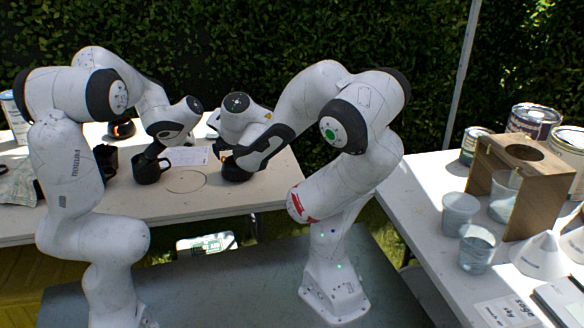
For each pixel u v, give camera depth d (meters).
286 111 0.932
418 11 2.360
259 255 1.370
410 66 2.474
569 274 1.096
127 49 2.109
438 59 2.483
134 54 2.129
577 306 0.962
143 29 2.049
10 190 1.335
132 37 2.086
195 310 1.180
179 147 1.675
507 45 2.605
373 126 0.782
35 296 1.449
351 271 1.183
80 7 1.959
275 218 2.418
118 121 1.783
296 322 1.147
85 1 1.921
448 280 1.078
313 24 2.242
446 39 2.422
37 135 0.752
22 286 1.496
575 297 0.981
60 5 1.943
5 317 1.510
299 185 1.039
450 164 1.572
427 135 2.755
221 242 2.145
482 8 2.440
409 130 2.690
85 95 0.773
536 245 1.092
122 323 1.017
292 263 1.339
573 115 2.375
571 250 1.150
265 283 1.267
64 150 0.769
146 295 1.225
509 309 0.997
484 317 0.978
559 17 2.384
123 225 0.905
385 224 2.368
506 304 1.009
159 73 2.206
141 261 1.597
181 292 1.235
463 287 1.058
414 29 2.349
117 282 0.967
